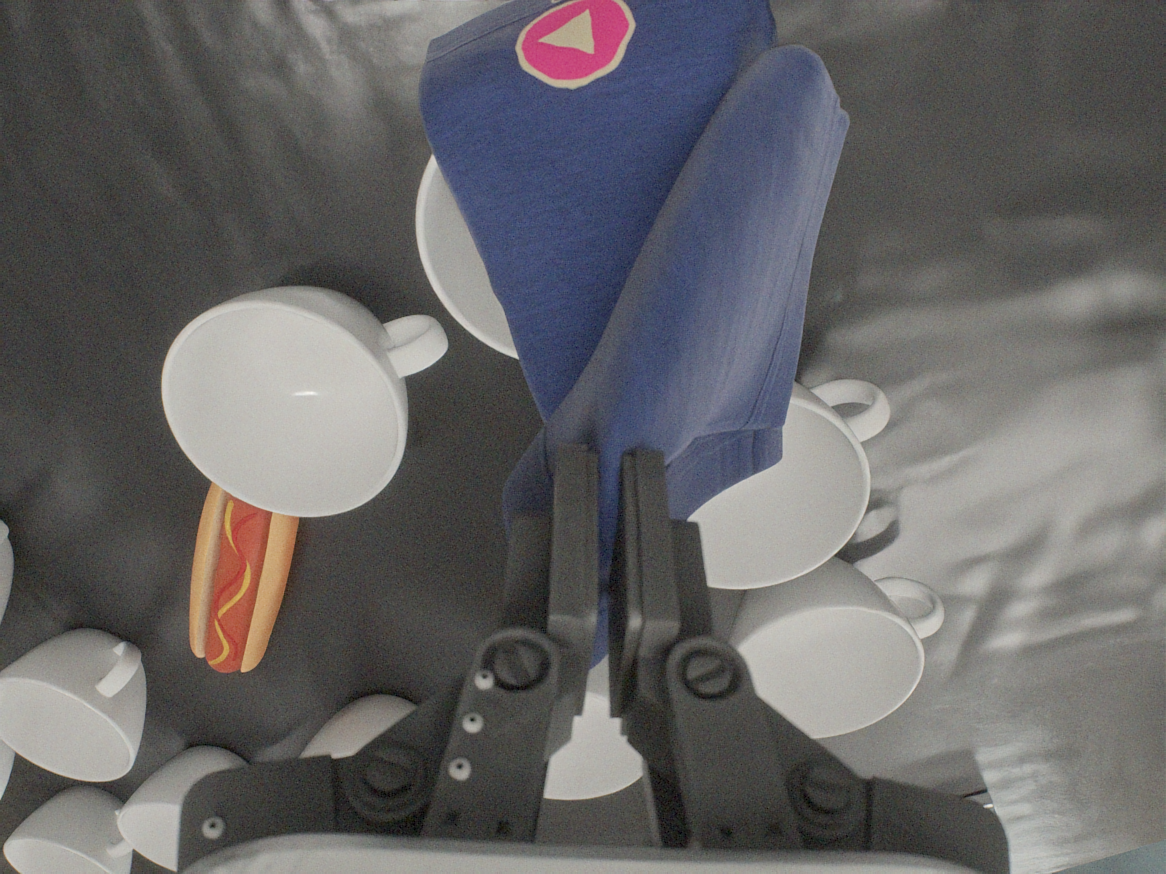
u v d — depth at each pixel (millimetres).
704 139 176
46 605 446
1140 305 317
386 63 277
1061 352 332
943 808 101
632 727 117
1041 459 364
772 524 347
